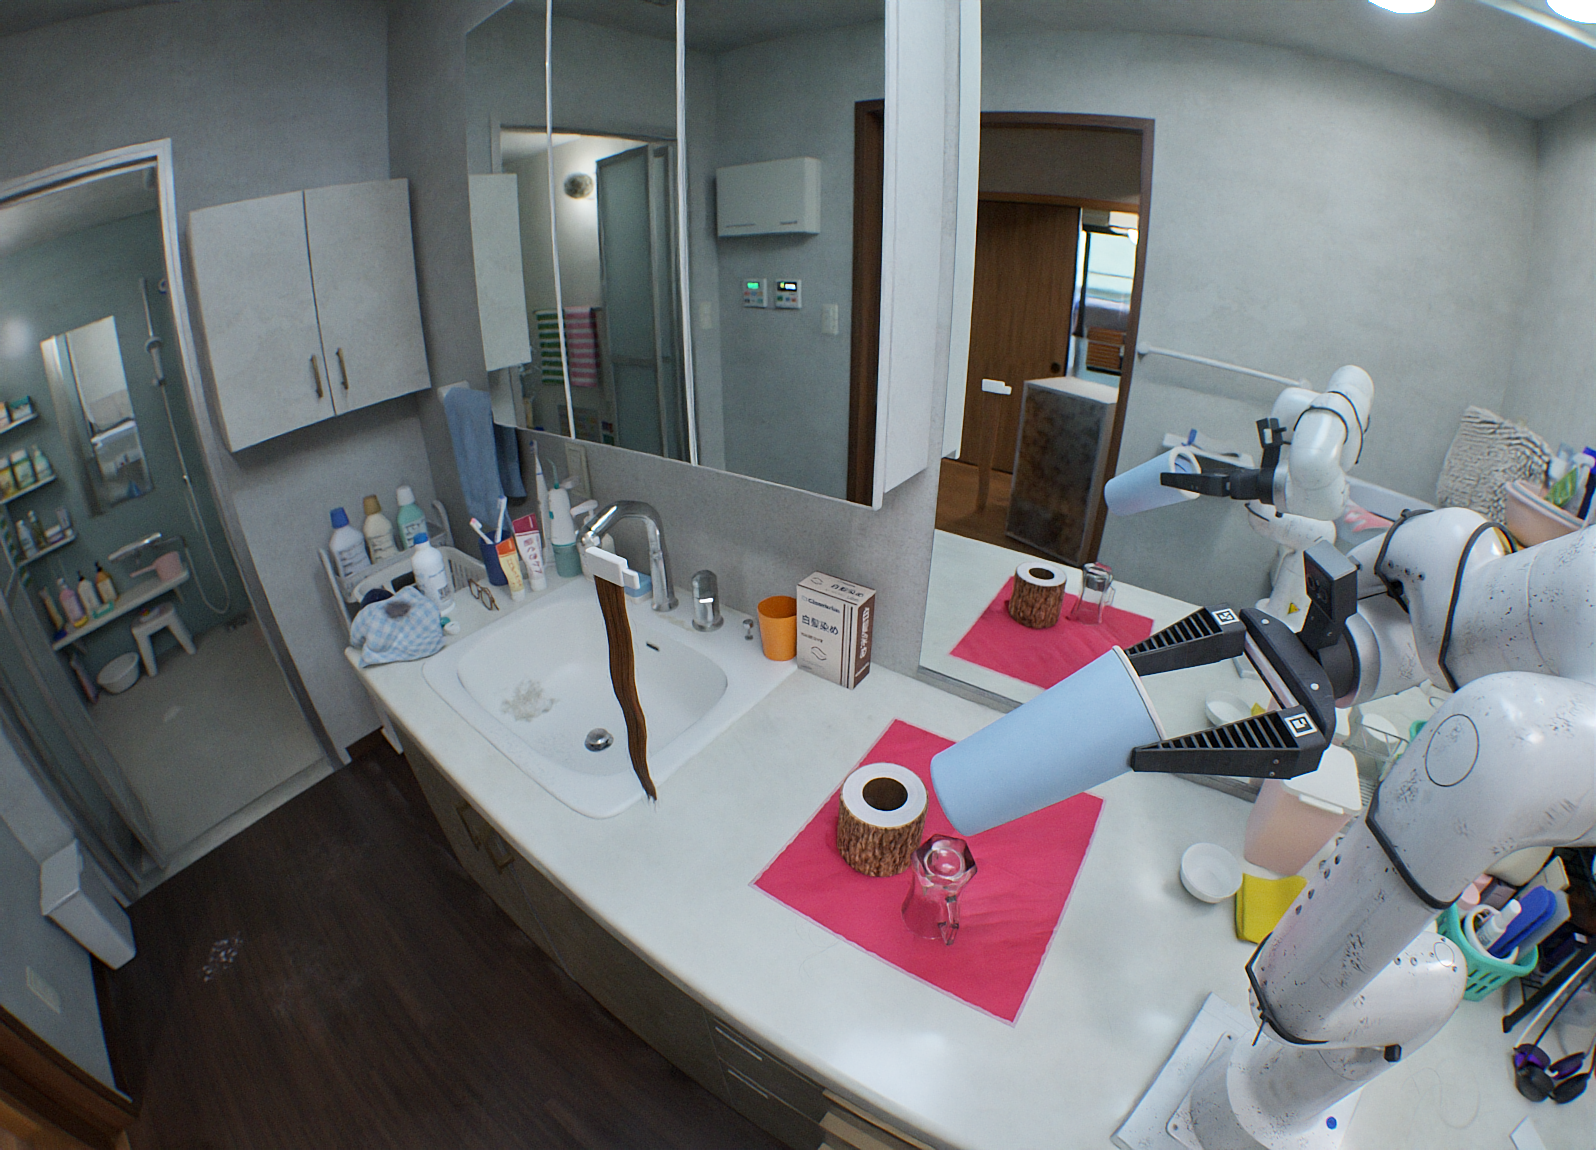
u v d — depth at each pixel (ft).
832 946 1.908
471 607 3.811
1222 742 1.185
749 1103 2.720
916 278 2.126
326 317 3.964
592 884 2.095
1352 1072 0.786
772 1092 2.324
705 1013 2.221
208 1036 2.771
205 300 3.046
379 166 4.234
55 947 2.242
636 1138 2.985
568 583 4.035
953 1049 1.561
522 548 3.864
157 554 6.855
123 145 2.206
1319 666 1.168
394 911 4.274
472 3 2.942
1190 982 1.640
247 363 3.517
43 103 1.417
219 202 3.151
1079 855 2.184
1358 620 1.156
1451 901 0.522
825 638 3.084
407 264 4.400
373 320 4.331
